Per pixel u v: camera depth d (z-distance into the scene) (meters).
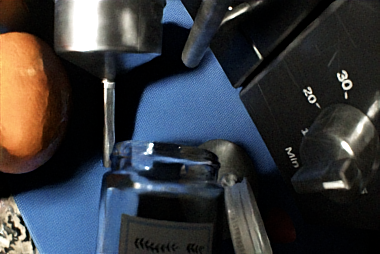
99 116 0.187
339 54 0.101
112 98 0.166
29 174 0.166
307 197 0.170
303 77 0.127
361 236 0.218
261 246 0.100
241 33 0.156
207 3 0.099
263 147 0.212
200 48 0.127
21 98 0.111
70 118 0.146
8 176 0.162
